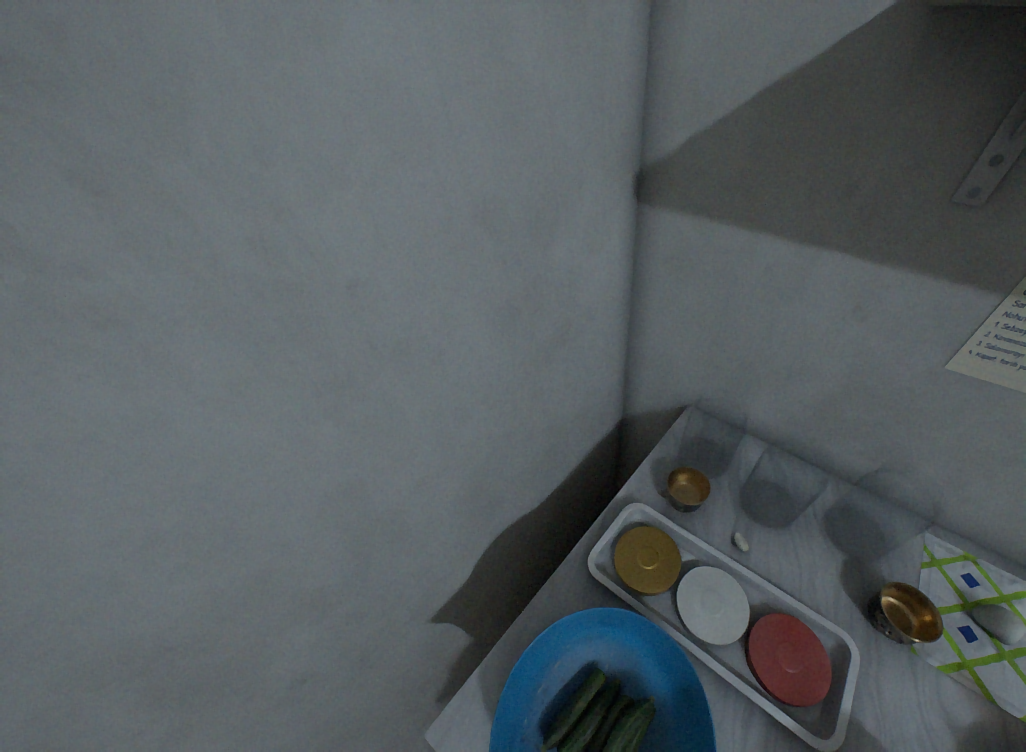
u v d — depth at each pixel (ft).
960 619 1.449
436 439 1.289
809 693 1.234
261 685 1.157
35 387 0.554
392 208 0.840
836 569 1.577
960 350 1.260
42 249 0.507
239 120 0.598
